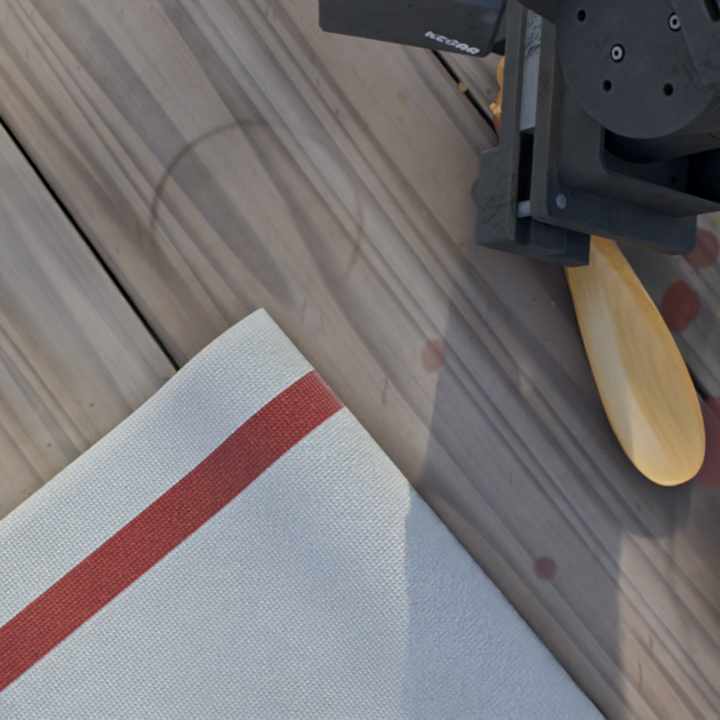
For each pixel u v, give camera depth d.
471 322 0.442
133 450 0.430
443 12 0.289
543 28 0.373
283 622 0.420
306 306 0.443
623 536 0.430
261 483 0.421
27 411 0.438
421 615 0.412
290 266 0.446
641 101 0.281
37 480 0.434
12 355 0.441
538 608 0.426
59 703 0.417
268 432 0.421
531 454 0.434
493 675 0.409
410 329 0.442
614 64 0.286
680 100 0.272
